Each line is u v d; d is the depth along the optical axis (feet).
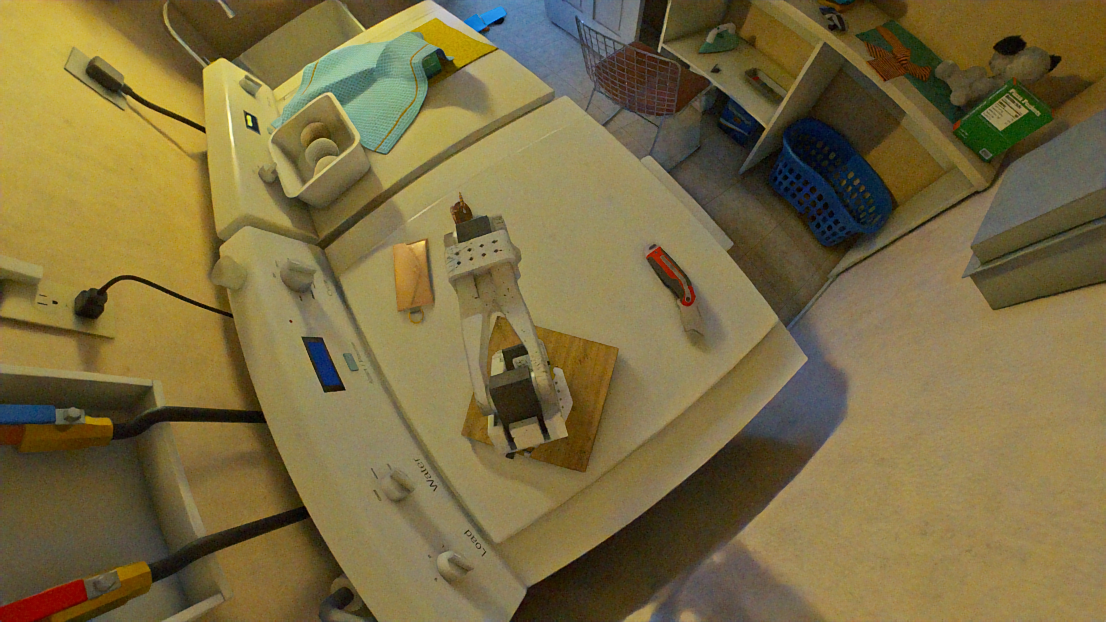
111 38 1.379
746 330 1.658
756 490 1.832
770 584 1.063
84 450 0.603
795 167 4.523
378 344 1.685
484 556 1.358
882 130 3.839
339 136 2.165
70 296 0.753
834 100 4.253
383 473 1.262
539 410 0.782
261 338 1.192
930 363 1.351
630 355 1.645
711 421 1.613
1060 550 0.394
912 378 1.404
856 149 4.449
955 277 1.685
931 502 0.784
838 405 1.888
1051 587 0.364
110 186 1.104
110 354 0.842
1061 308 0.797
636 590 1.677
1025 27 1.756
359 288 1.768
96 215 0.980
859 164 4.409
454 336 1.688
